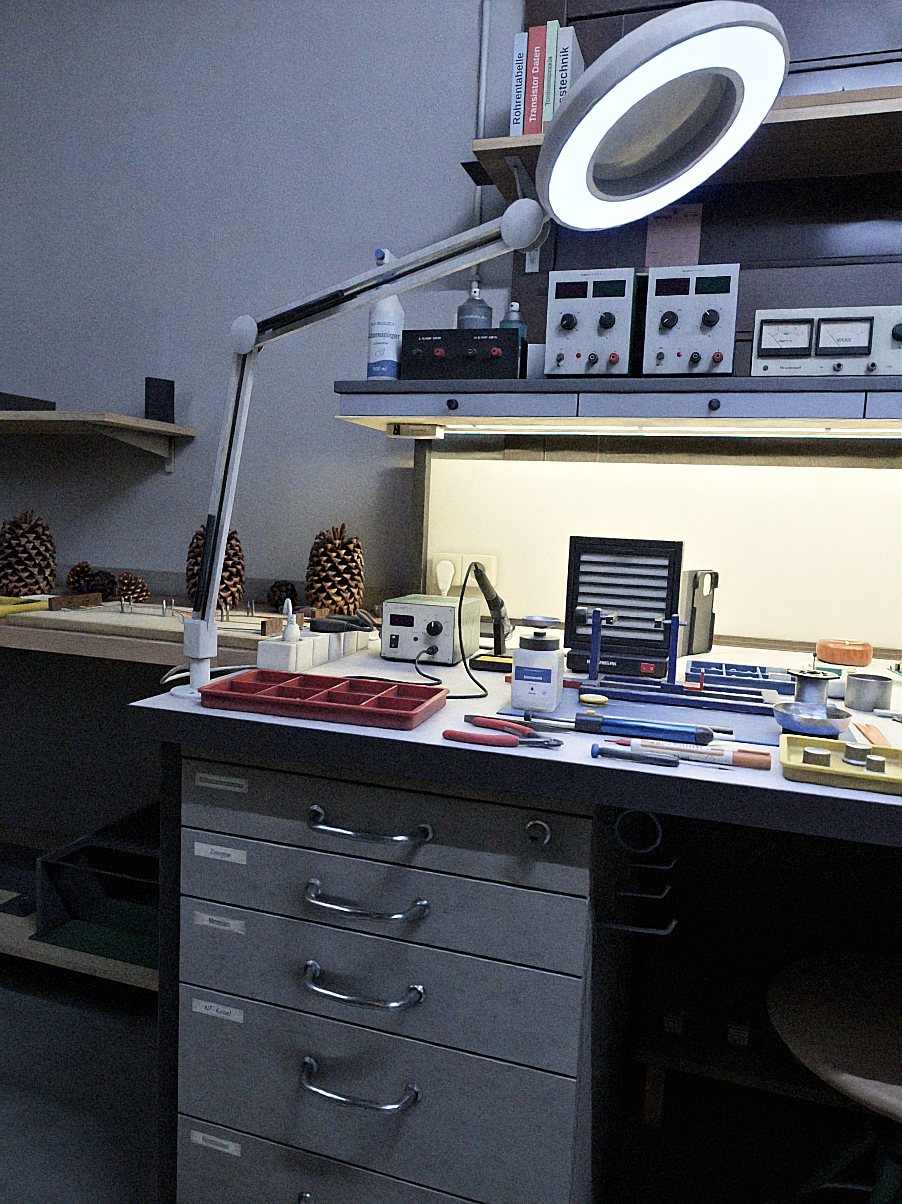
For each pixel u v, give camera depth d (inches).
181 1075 41.13
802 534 64.21
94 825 91.40
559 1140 35.33
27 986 71.38
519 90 63.34
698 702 42.50
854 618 63.57
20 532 74.45
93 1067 61.55
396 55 74.19
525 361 57.81
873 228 63.64
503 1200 36.35
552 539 70.16
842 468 63.00
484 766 33.72
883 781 30.19
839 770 30.56
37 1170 51.92
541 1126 35.53
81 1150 53.66
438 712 39.87
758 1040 58.31
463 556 70.74
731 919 70.65
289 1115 39.38
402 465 77.13
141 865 80.09
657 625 43.89
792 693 47.45
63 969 74.19
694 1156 55.38
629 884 52.72
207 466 83.44
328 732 35.75
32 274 88.03
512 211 30.74
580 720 37.08
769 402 48.45
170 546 85.52
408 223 75.10
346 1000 35.86
